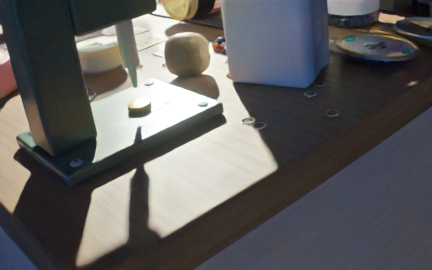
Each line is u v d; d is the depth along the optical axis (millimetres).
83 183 417
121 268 328
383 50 555
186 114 478
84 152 437
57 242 353
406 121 514
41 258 359
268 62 529
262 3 501
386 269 608
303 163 420
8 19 388
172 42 567
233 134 460
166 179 409
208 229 369
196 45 564
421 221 636
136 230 356
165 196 388
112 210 380
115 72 631
